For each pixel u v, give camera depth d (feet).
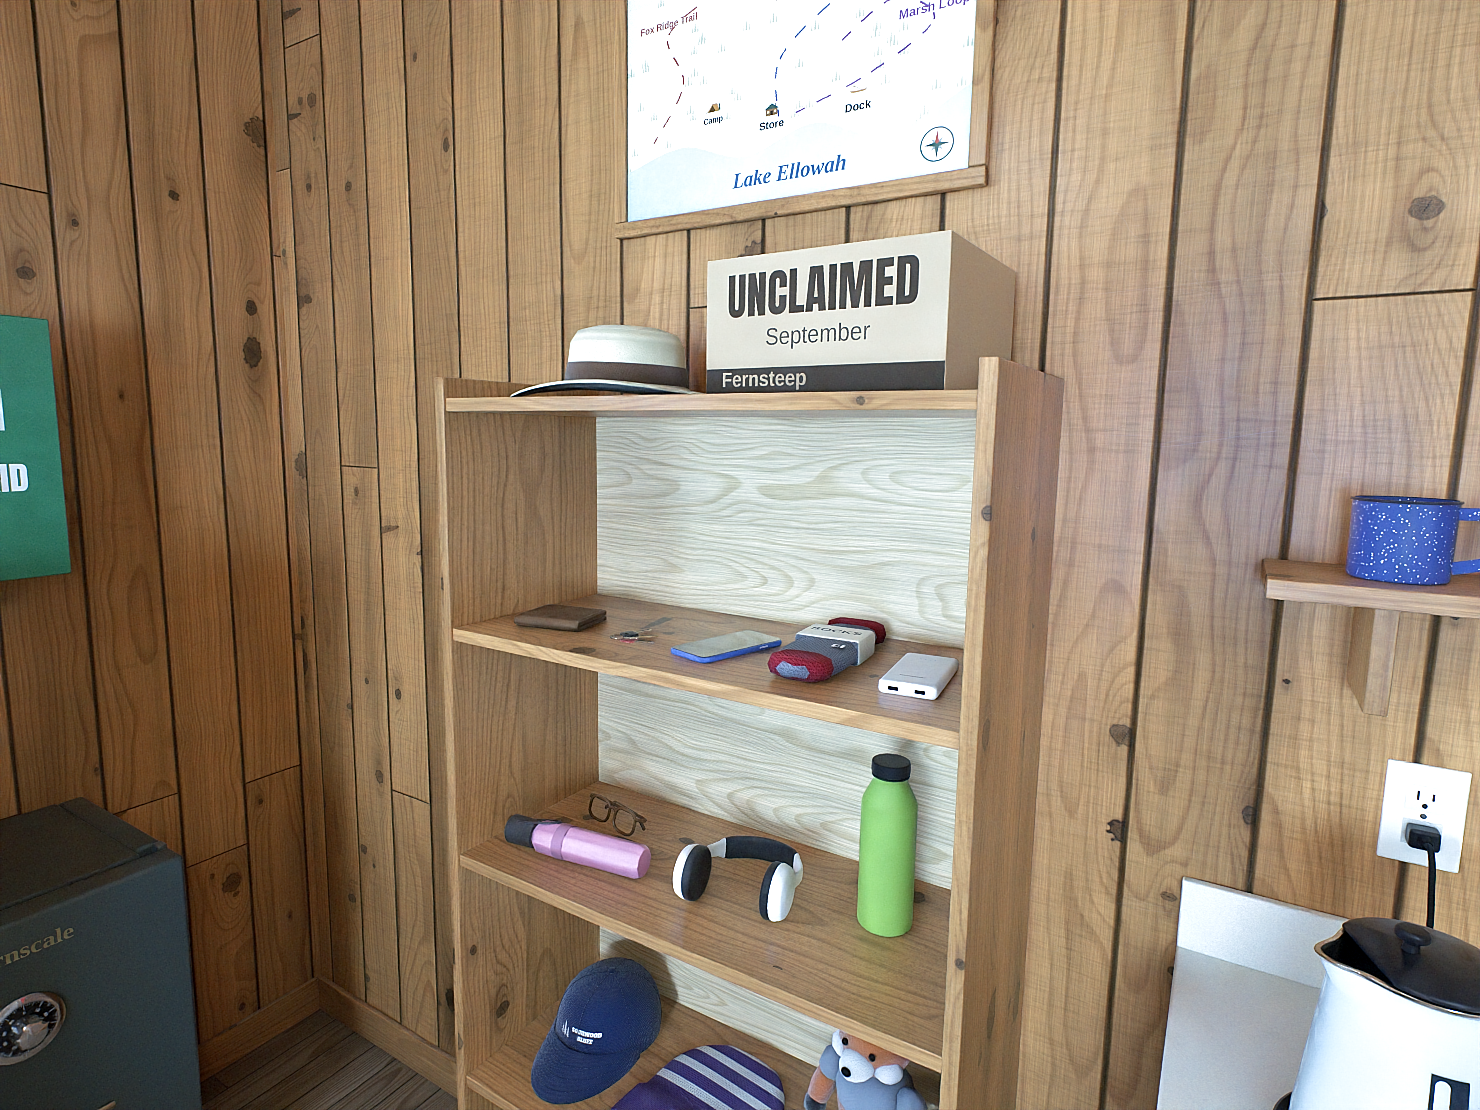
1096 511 3.394
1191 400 3.172
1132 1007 3.520
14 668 5.114
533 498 4.367
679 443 4.446
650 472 4.572
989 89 3.390
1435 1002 2.014
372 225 5.686
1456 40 2.669
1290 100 2.915
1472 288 2.710
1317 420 2.968
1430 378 2.790
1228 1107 2.549
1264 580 2.791
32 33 4.940
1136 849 3.446
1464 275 2.717
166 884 4.664
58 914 4.231
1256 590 3.122
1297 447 3.008
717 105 4.094
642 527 4.642
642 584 4.685
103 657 5.518
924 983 3.204
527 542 4.355
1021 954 3.630
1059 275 3.377
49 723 5.291
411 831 6.169
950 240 2.653
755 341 3.103
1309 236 2.925
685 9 4.135
